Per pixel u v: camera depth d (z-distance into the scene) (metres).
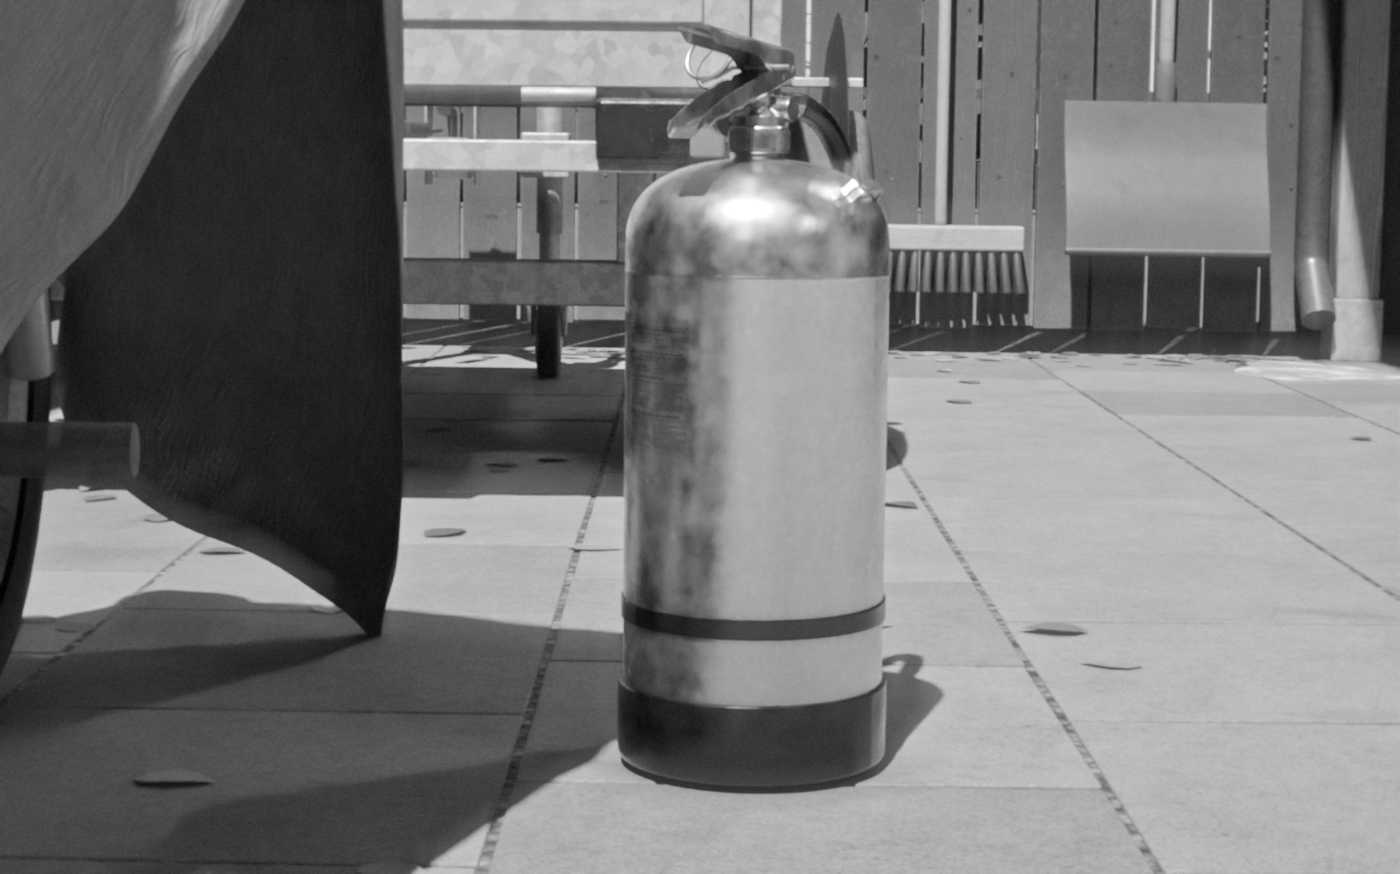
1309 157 5.123
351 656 2.079
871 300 1.649
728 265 1.609
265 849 1.507
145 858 1.486
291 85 1.867
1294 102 5.191
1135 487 3.180
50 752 1.737
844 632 1.657
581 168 2.738
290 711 1.882
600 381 4.513
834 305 1.624
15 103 1.016
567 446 3.541
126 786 1.649
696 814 1.601
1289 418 4.032
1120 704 1.933
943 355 5.169
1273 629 2.244
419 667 2.039
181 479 2.061
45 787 1.643
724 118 1.700
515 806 1.614
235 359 2.001
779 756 1.645
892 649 2.136
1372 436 3.787
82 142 1.068
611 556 2.600
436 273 3.369
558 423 3.829
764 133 1.664
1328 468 3.396
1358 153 5.107
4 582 1.979
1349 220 5.123
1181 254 5.102
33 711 1.861
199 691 1.938
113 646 2.104
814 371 1.623
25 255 1.017
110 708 1.882
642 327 1.655
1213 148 5.137
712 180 1.631
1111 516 2.926
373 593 2.141
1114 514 2.942
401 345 1.909
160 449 2.044
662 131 2.705
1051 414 4.046
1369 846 1.540
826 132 1.762
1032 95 5.190
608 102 2.703
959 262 5.232
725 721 1.643
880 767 1.728
